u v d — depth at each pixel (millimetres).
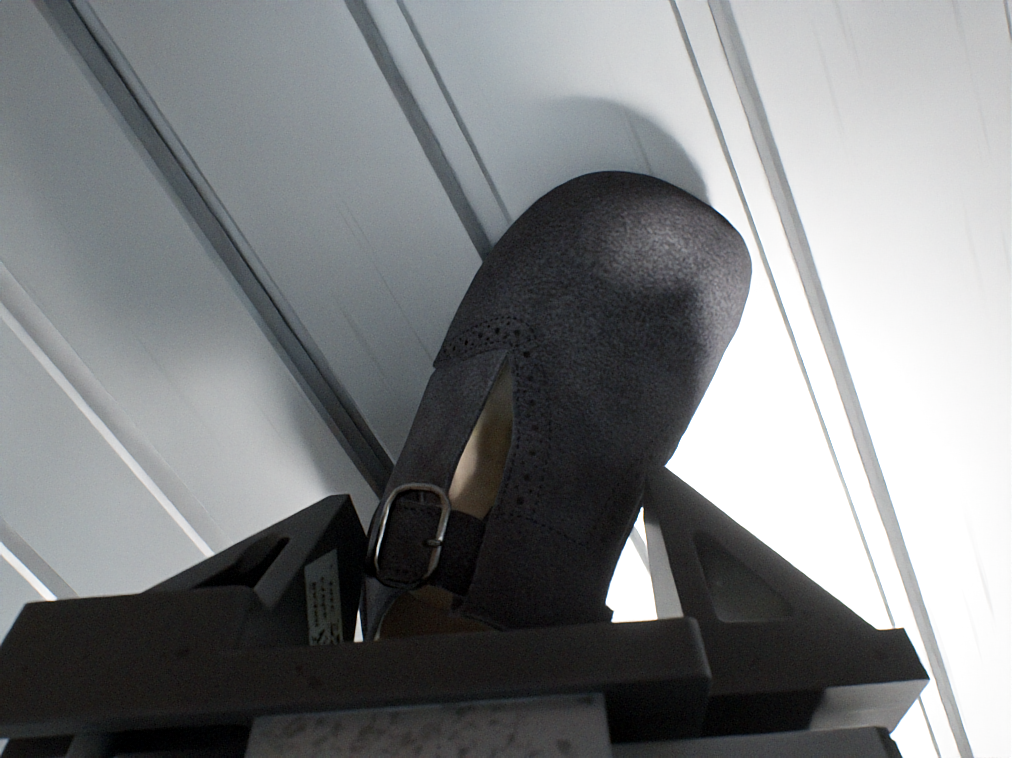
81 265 163
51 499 195
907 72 137
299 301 165
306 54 141
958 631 201
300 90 144
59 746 82
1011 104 139
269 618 90
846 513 185
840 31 135
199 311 167
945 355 164
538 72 141
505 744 70
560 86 141
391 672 75
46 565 215
